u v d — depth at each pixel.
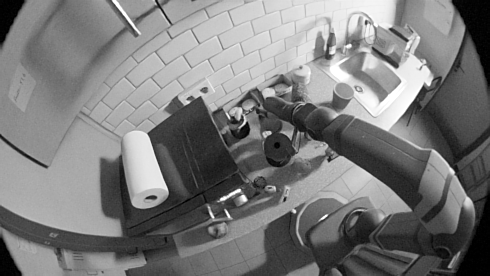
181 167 0.430
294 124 0.373
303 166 0.524
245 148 0.700
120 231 0.396
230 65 0.646
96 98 0.436
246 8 0.452
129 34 0.168
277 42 0.635
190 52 0.517
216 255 1.278
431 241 0.061
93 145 0.473
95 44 0.143
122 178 0.491
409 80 0.548
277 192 0.578
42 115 0.136
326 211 0.988
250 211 0.575
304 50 0.734
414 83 0.526
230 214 0.591
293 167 0.574
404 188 0.122
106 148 0.547
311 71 0.786
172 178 0.423
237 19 0.479
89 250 0.429
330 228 0.445
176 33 0.432
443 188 0.060
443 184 0.062
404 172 0.121
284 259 1.104
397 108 0.530
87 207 0.318
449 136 0.684
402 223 0.167
